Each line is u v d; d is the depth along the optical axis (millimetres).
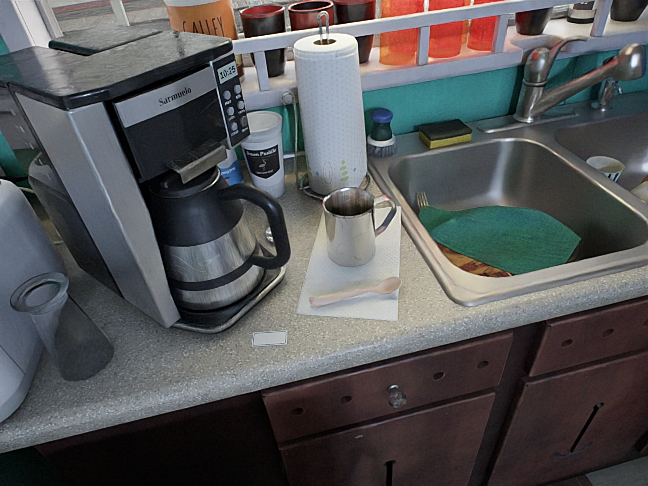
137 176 506
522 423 914
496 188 1086
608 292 647
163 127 484
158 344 630
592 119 1052
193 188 554
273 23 844
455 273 687
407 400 750
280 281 695
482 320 622
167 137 492
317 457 804
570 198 918
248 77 934
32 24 803
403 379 706
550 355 765
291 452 771
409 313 636
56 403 568
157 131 480
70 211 595
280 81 897
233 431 725
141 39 563
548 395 860
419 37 869
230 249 608
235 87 554
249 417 711
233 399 671
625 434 1092
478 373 748
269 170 852
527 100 1025
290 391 657
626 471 1278
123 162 482
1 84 487
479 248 882
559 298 637
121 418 571
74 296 724
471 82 1038
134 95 448
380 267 716
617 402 957
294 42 818
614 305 725
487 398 811
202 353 611
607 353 807
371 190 898
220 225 586
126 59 495
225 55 530
